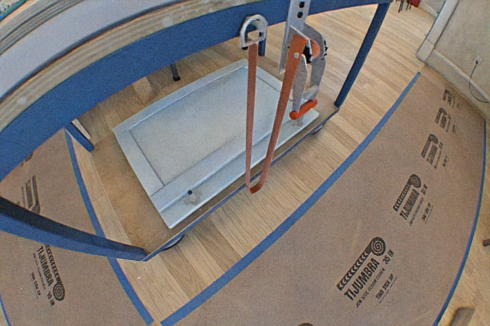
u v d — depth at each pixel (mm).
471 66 1131
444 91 1319
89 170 882
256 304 626
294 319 595
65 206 780
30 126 122
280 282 665
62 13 181
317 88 331
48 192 810
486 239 641
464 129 1089
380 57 1472
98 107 1106
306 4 239
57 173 868
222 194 629
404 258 681
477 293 522
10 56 131
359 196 831
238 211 801
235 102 788
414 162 925
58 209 770
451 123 1108
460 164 923
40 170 874
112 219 766
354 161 922
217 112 760
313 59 299
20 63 112
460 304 522
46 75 109
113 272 657
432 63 1484
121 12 137
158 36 158
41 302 538
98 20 133
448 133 1052
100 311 572
